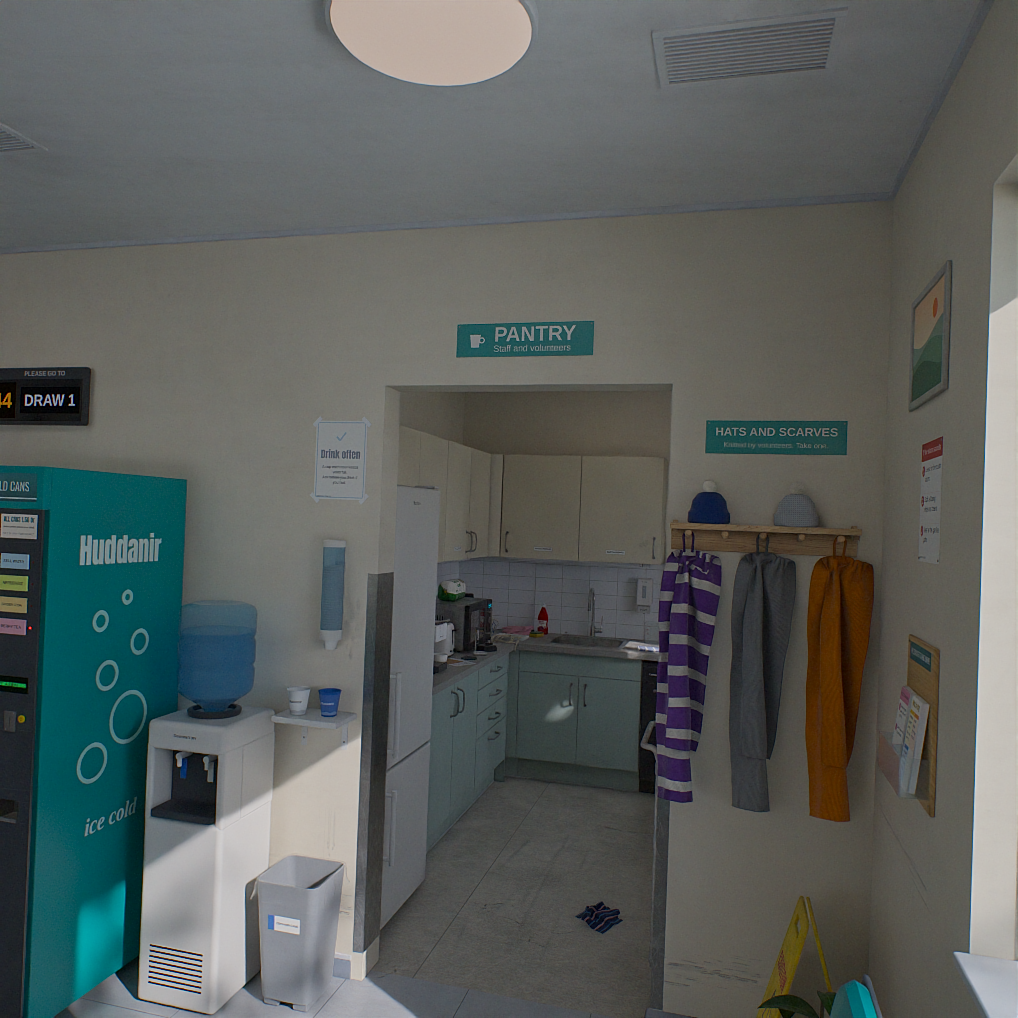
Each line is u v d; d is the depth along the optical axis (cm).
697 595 267.3
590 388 293.5
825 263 265.0
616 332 282.3
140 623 298.8
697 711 269.2
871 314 261.1
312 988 281.1
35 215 309.2
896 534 237.9
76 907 273.4
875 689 258.5
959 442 175.7
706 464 273.5
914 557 214.1
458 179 261.9
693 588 268.5
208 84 209.2
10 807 262.2
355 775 304.2
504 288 293.1
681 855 273.0
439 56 182.2
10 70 206.0
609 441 588.3
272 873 293.9
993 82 160.6
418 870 369.9
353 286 308.6
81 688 272.3
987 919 156.0
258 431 317.8
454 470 497.7
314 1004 286.2
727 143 230.6
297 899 278.8
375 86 207.1
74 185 278.7
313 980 281.2
